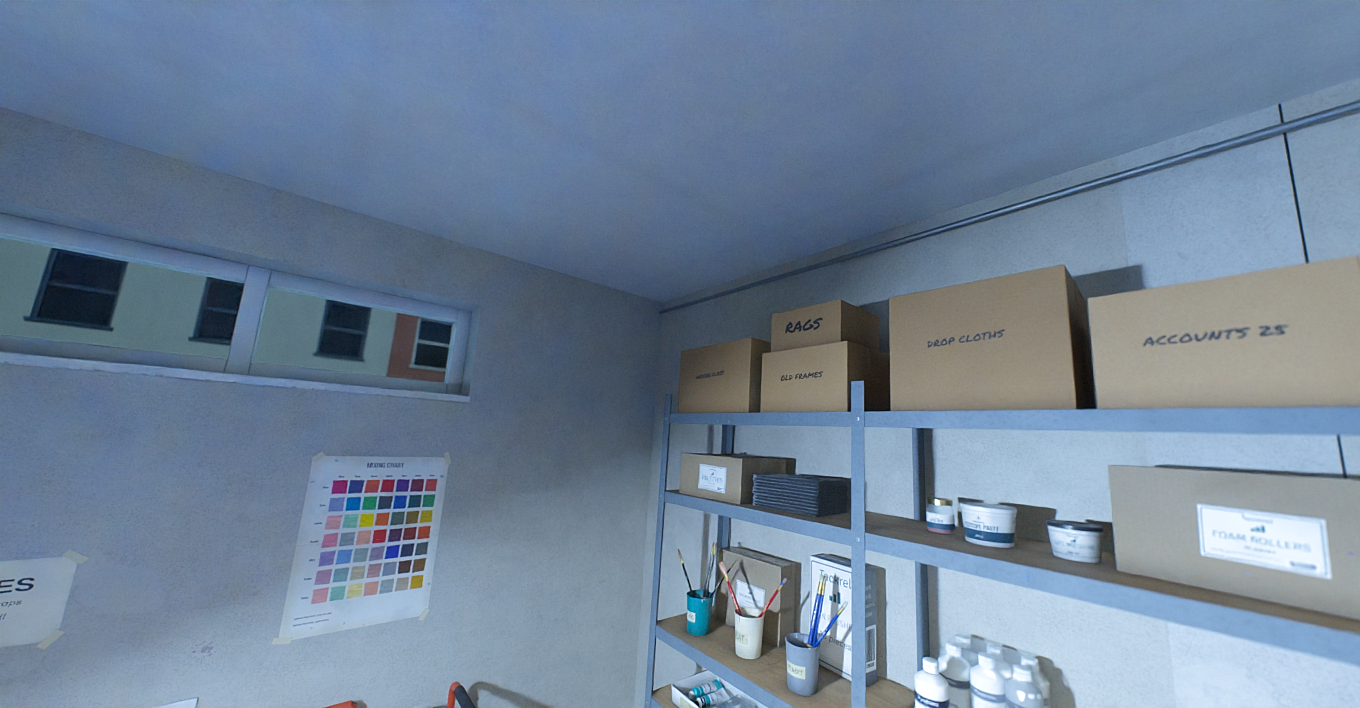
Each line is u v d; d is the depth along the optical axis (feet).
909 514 4.543
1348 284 2.099
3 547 3.698
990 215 4.256
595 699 6.938
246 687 4.528
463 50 3.031
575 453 7.072
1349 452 2.691
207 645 4.381
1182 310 2.510
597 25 2.791
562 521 6.838
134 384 4.223
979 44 2.778
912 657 4.326
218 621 4.442
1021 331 3.083
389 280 5.636
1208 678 2.963
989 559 2.940
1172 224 3.413
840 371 4.070
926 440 4.526
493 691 6.008
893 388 3.668
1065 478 3.665
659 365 8.256
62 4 2.849
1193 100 3.115
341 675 5.012
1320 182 2.920
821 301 5.746
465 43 2.975
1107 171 3.756
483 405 6.238
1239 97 3.068
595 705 6.929
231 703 4.452
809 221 5.096
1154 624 3.179
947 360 3.400
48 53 3.255
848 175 4.192
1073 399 2.826
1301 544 2.255
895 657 4.441
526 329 6.729
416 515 5.604
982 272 4.366
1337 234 2.840
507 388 6.471
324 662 4.928
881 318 5.090
